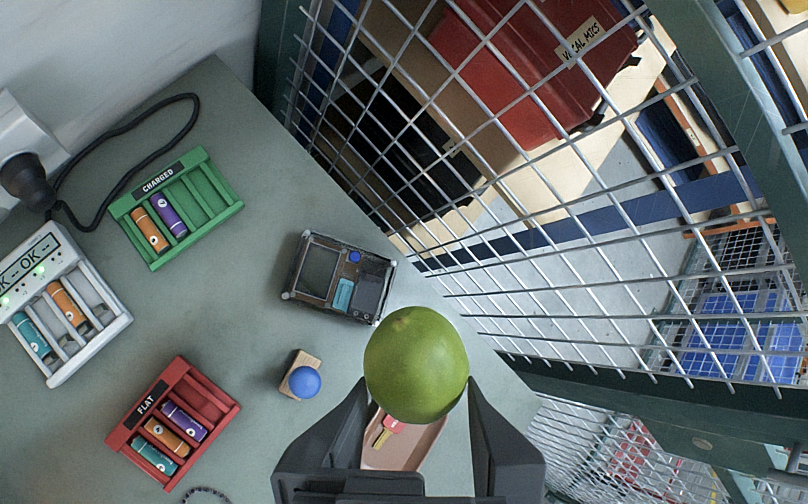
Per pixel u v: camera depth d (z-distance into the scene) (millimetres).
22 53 208
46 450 296
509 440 154
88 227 334
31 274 293
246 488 363
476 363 478
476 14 422
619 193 1925
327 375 411
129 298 350
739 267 1866
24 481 281
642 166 2040
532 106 472
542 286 1648
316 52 651
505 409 484
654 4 166
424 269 925
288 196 423
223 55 437
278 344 398
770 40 143
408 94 784
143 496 324
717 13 158
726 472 419
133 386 339
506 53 439
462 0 419
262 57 476
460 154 809
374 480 137
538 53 437
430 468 437
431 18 529
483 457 159
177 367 347
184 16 324
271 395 387
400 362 184
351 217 446
